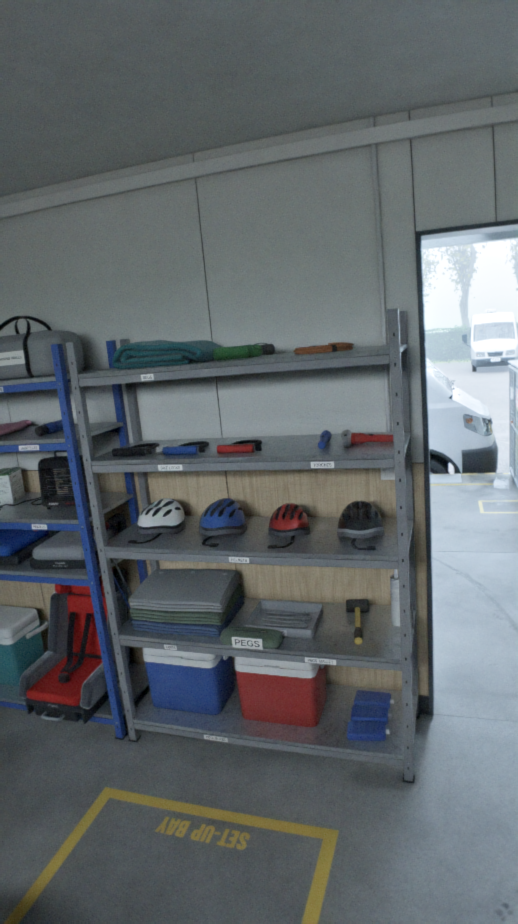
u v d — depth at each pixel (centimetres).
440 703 271.9
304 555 217.3
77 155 227.4
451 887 178.2
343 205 226.4
